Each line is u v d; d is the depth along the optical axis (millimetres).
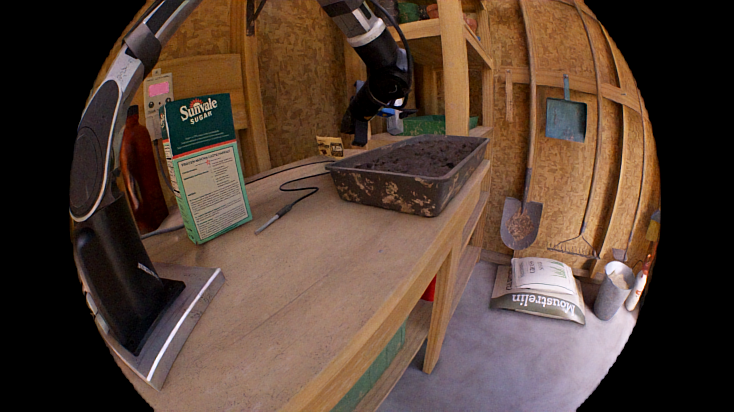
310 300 173
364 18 253
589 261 1126
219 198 268
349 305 167
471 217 1050
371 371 539
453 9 506
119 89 76
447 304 712
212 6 416
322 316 158
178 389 84
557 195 1183
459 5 497
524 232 1203
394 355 658
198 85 427
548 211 1247
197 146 234
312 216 318
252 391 99
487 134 1032
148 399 56
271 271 209
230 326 145
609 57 620
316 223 298
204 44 448
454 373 823
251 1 433
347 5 231
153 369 80
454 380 790
